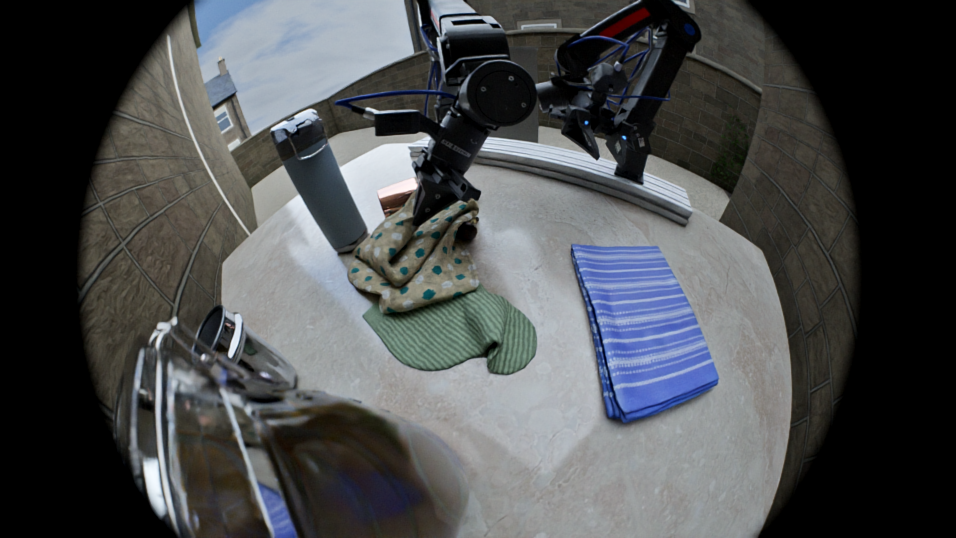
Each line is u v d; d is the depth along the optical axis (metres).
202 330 0.122
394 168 0.622
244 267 0.423
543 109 0.328
